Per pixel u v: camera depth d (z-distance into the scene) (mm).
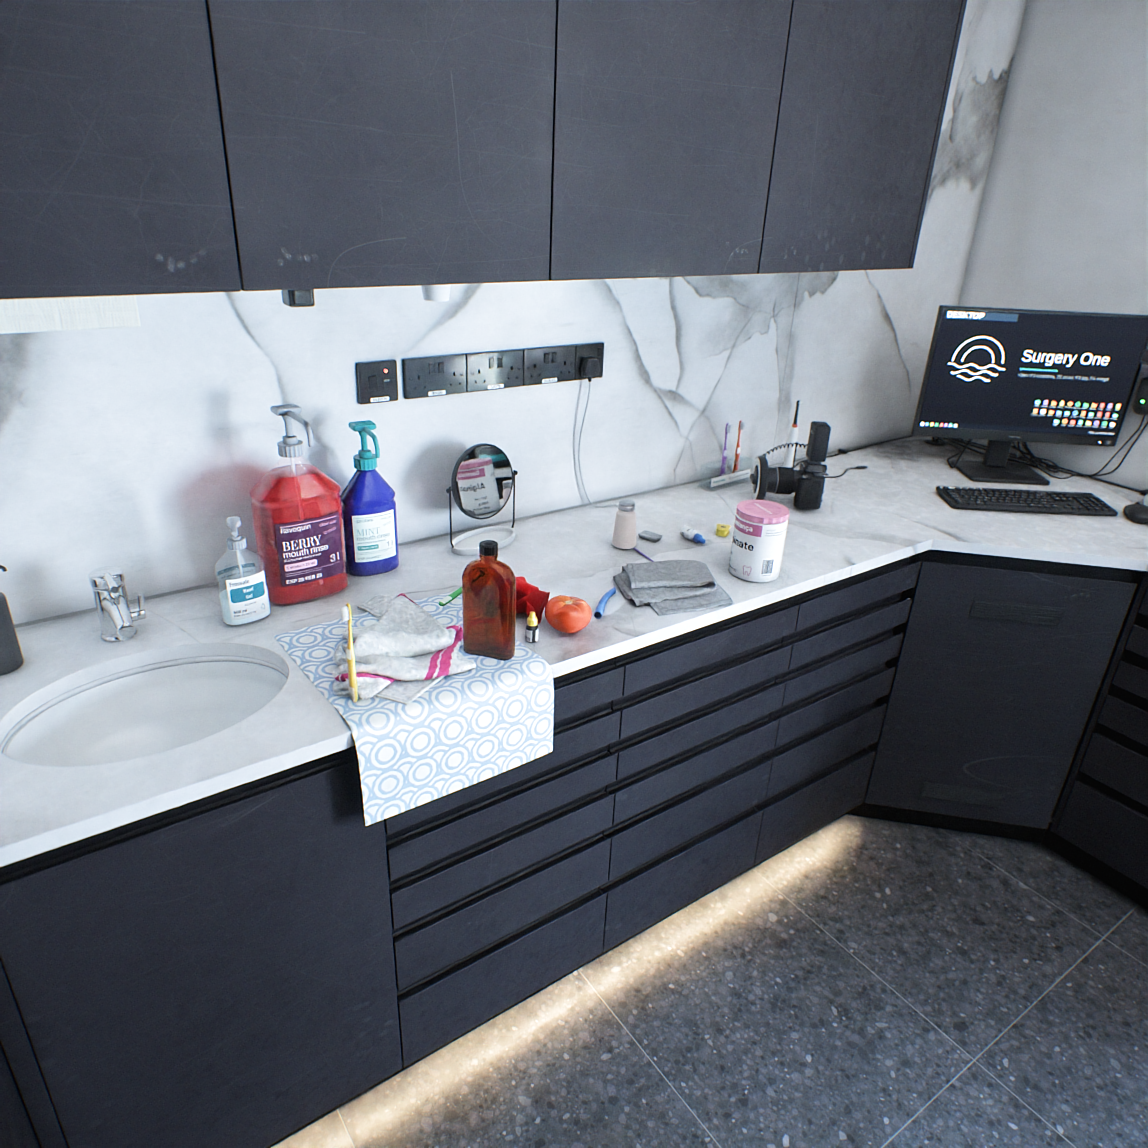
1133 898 2267
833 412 2621
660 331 2095
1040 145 2480
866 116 1750
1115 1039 1890
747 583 1779
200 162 1092
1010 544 2040
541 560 1843
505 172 1338
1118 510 2299
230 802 1230
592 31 1334
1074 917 2208
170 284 1124
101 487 1488
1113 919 2207
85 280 1067
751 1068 1793
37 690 1317
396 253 1285
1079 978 2035
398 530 1872
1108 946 2126
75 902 1120
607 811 1731
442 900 1540
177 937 1234
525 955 1753
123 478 1503
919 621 2170
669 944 2077
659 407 2189
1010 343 2356
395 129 1216
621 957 2037
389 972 1530
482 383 1846
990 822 2457
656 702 1690
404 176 1249
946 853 2404
